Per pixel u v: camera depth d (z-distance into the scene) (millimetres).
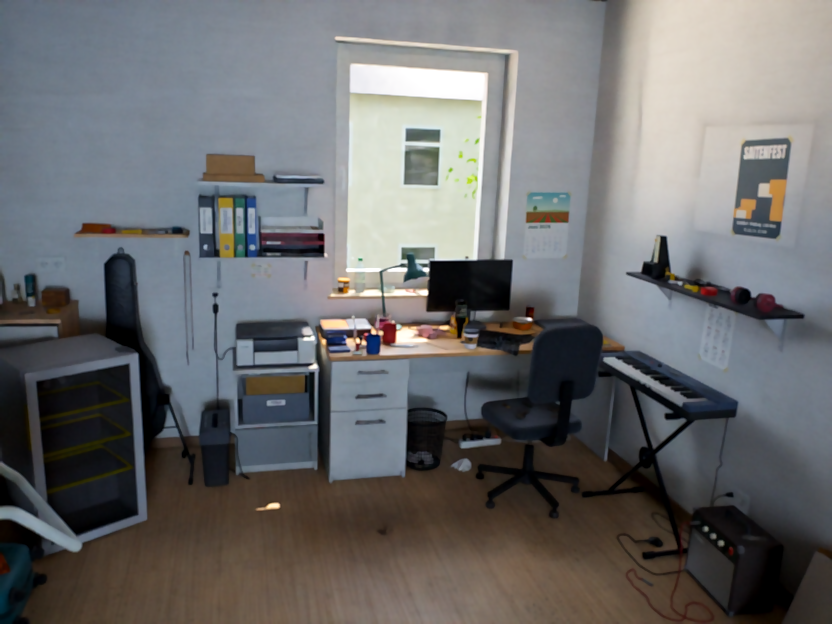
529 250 4518
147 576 2969
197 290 4065
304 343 3839
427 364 4402
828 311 2710
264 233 4050
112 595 2835
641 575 3118
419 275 3884
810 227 2786
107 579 2936
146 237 3734
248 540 3272
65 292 3747
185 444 3954
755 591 2832
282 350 3823
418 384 4550
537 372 3356
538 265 4560
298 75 3922
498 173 4548
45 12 3549
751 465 3136
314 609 2803
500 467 3916
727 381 3280
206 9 3728
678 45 3579
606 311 4336
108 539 3230
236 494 3695
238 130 3913
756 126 3061
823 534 2753
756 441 3103
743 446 3184
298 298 4222
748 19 3090
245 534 3321
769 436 3026
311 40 3895
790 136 2873
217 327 4144
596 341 3429
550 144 4384
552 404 3858
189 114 3831
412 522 3489
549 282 4608
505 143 4421
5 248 3763
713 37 3318
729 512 2983
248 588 2918
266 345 3794
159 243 3952
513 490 3862
